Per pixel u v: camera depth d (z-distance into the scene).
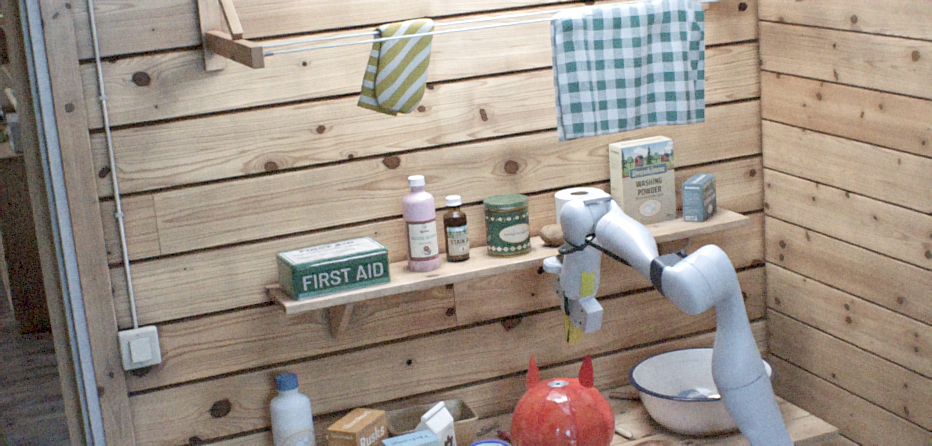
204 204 2.834
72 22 2.650
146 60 2.731
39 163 2.794
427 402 3.123
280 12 2.817
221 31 2.777
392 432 2.929
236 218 2.867
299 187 2.906
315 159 2.908
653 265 2.322
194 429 2.921
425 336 3.093
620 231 2.423
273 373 2.966
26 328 6.510
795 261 3.284
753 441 2.377
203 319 2.882
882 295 2.989
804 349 3.308
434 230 2.924
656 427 3.054
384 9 2.901
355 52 2.896
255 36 2.807
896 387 2.994
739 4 3.235
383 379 3.069
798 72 3.145
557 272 2.667
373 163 2.960
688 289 2.253
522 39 3.038
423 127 2.988
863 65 2.920
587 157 3.158
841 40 2.976
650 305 3.303
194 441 2.926
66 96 2.672
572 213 2.502
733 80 3.270
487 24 2.998
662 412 2.980
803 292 3.273
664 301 3.317
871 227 2.987
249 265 2.897
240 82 2.813
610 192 3.200
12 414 5.459
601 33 2.688
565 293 2.635
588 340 3.255
